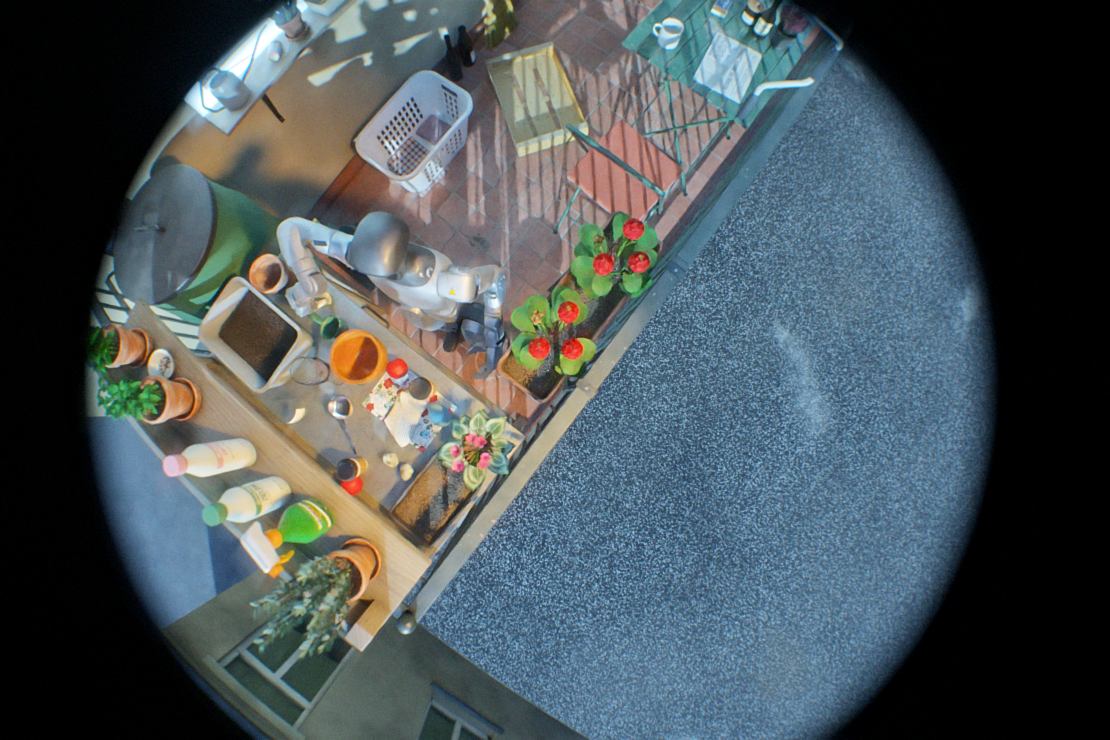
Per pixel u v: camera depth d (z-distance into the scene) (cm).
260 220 123.0
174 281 99.8
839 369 203.2
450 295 97.5
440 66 204.6
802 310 204.0
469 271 97.0
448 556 98.6
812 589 200.3
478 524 98.8
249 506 69.2
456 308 131.8
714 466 202.0
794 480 201.9
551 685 198.9
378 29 155.6
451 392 121.6
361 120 187.7
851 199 205.6
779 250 204.9
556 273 209.2
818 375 203.1
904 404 202.8
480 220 209.9
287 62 123.5
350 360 118.1
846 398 202.8
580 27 213.0
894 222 205.4
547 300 113.3
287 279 114.3
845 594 200.2
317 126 167.7
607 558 200.9
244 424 83.4
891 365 203.4
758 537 201.0
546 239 209.7
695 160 211.0
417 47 182.5
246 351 116.4
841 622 199.7
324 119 168.2
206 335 112.0
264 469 83.2
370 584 82.6
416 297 99.1
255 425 83.4
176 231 98.9
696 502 201.5
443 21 182.6
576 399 99.6
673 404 202.8
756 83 139.1
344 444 121.2
